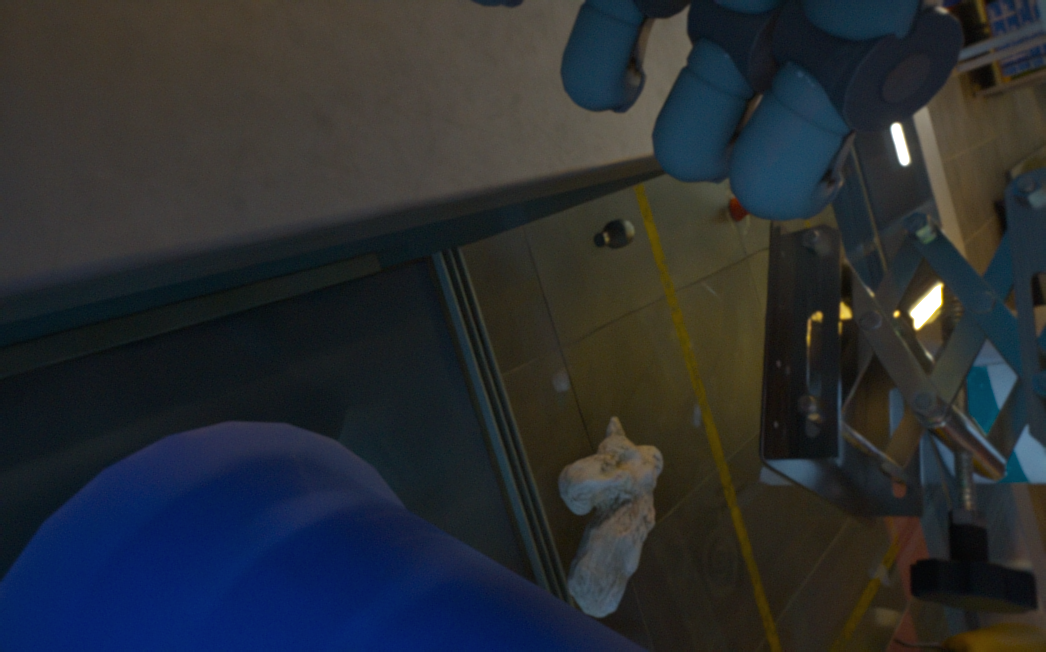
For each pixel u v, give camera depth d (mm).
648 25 136
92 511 108
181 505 107
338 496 108
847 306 280
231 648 83
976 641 325
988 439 287
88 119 123
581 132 220
